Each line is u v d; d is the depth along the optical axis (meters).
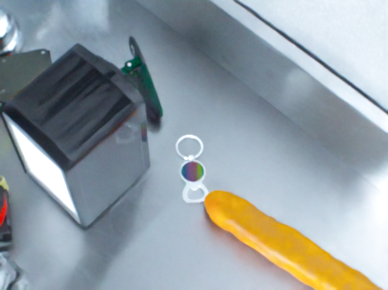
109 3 0.896
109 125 0.647
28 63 0.793
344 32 0.697
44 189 0.764
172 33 0.876
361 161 0.772
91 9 0.891
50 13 0.887
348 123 0.740
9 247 0.743
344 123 0.746
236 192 0.780
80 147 0.634
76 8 0.891
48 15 0.885
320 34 0.728
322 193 0.782
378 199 0.780
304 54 0.745
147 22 0.883
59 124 0.639
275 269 0.740
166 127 0.815
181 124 0.817
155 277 0.733
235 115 0.824
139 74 0.837
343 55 0.724
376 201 0.779
